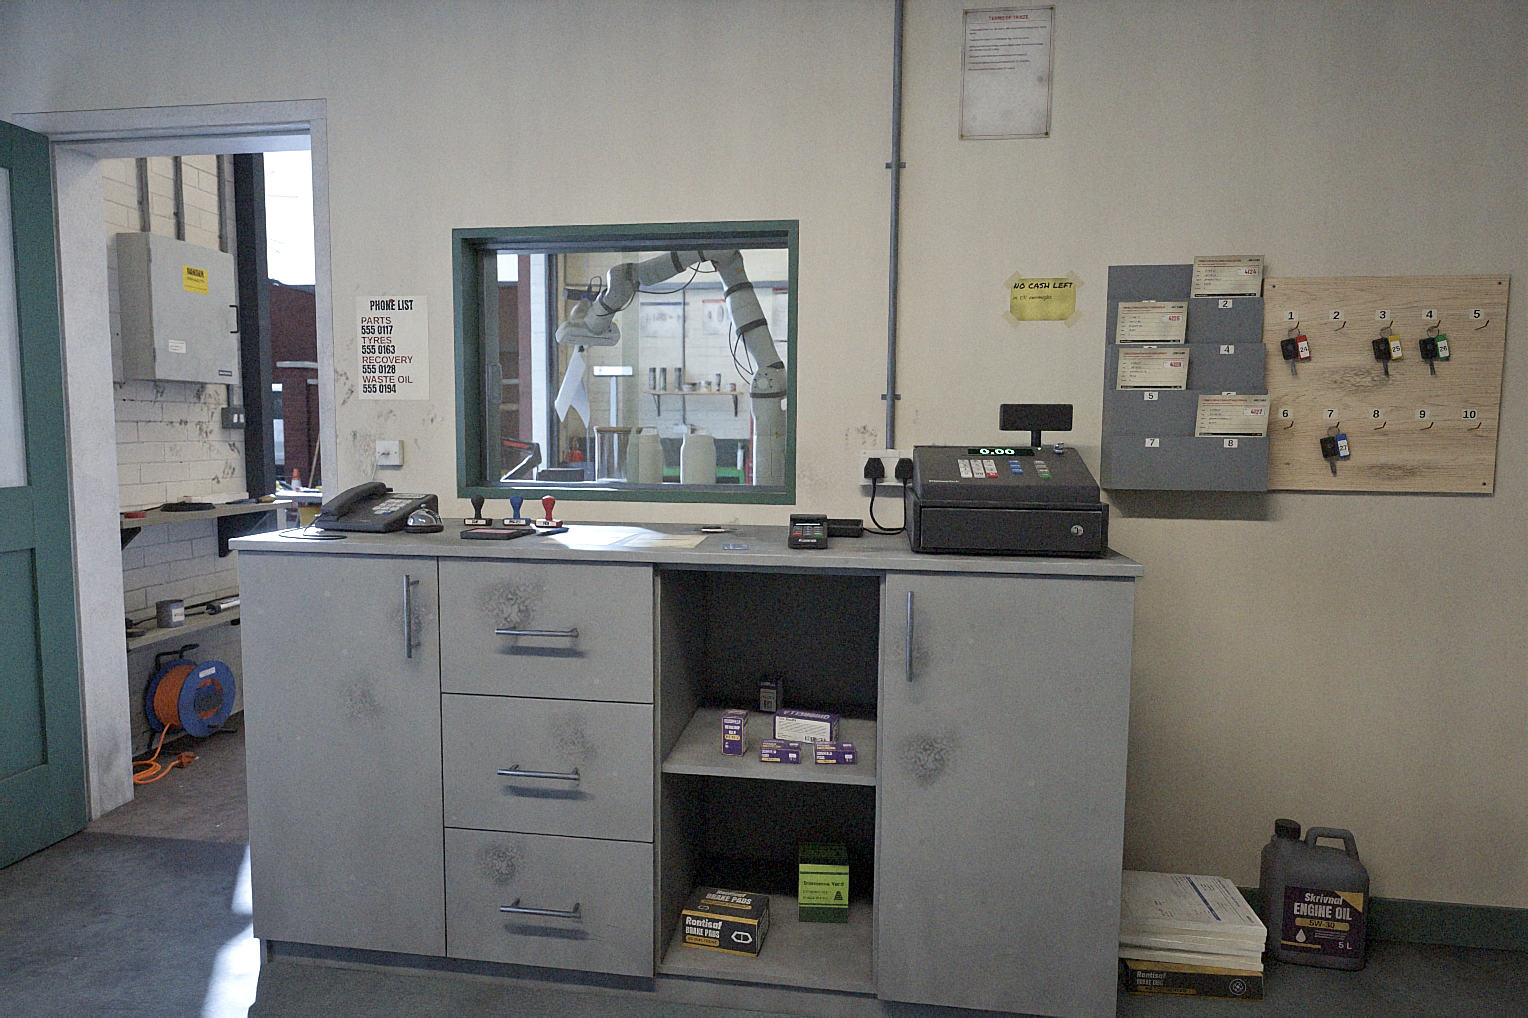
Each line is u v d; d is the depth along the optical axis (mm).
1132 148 2016
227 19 2303
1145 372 1976
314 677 1840
